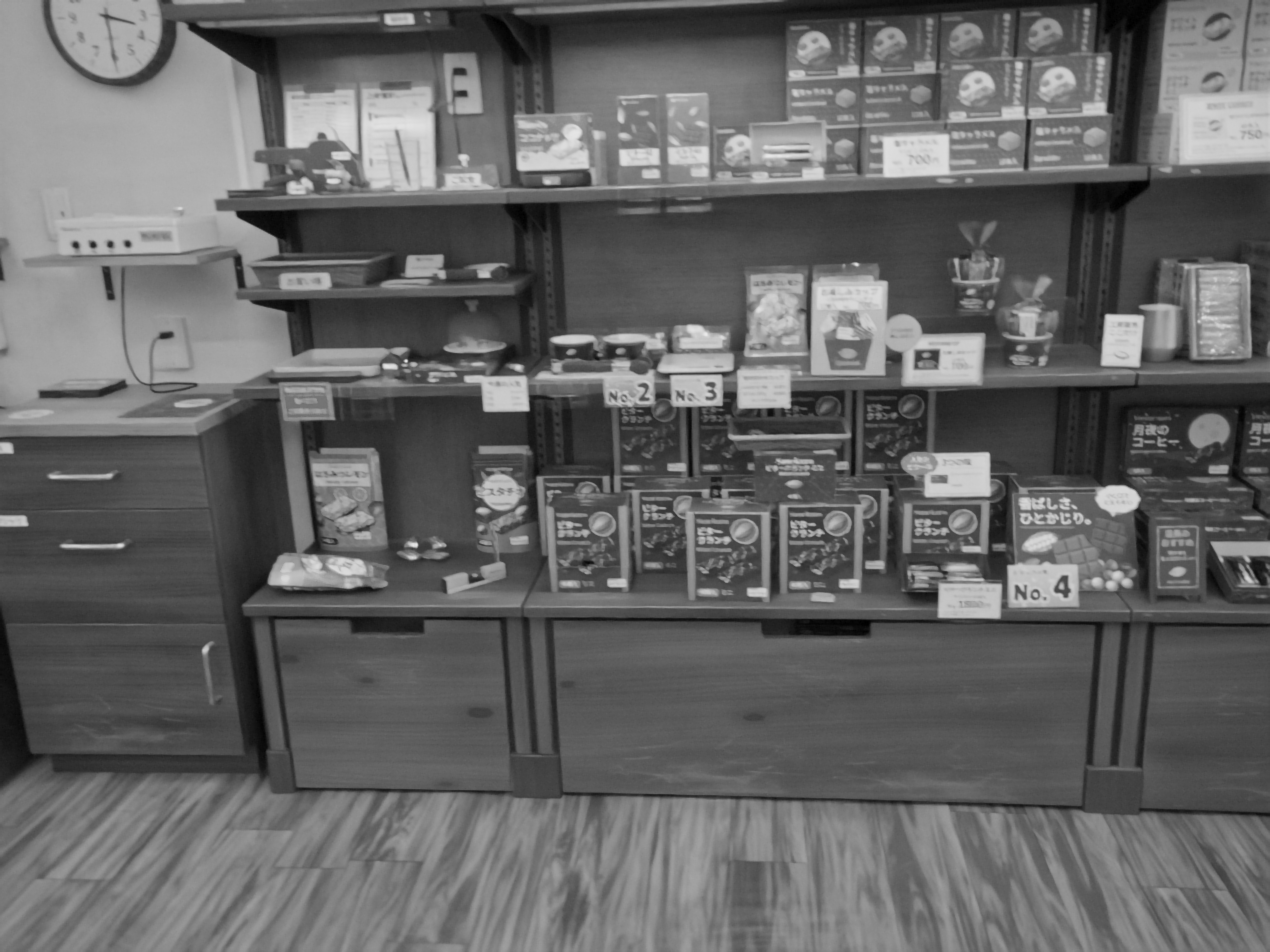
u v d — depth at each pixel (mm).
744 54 2387
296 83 2495
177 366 2701
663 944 2015
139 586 2452
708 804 2432
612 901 2133
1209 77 2196
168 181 2604
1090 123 2136
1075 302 2451
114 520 2414
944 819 2352
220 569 2436
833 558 2318
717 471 2520
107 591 2463
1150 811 2360
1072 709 2304
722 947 2002
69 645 2509
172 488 2380
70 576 2461
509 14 2154
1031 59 2134
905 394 2431
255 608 2393
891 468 2480
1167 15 2176
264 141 2526
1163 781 2328
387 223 2561
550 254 2534
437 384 2309
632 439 2520
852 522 2293
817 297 2217
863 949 1986
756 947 1999
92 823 2461
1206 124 2108
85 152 2604
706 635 2338
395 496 2745
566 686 2403
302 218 2577
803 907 2098
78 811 2509
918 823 2341
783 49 2377
